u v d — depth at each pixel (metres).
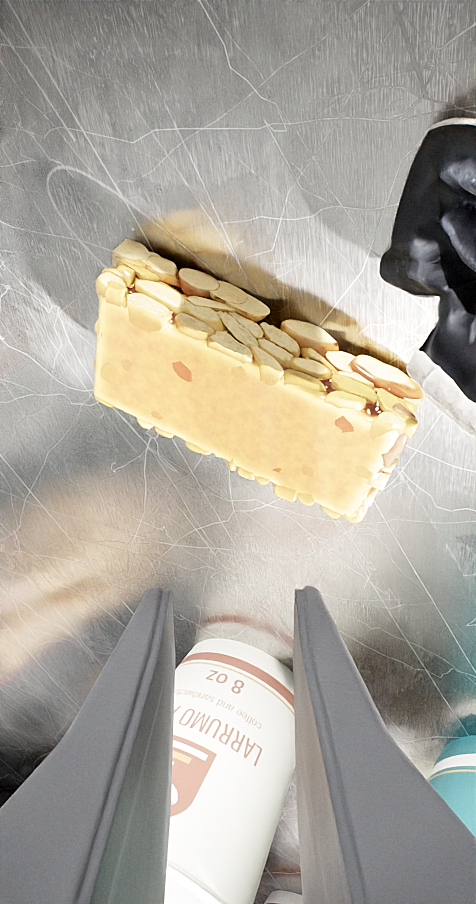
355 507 0.195
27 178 0.191
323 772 0.070
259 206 0.170
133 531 0.279
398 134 0.148
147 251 0.188
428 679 0.265
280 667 0.297
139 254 0.186
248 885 0.256
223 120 0.160
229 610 0.288
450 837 0.062
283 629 0.282
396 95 0.143
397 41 0.137
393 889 0.058
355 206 0.161
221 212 0.175
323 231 0.168
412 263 0.156
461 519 0.208
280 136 0.157
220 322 0.180
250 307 0.184
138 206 0.183
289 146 0.158
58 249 0.203
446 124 0.133
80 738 0.072
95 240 0.196
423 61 0.137
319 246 0.171
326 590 0.255
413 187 0.151
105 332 0.187
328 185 0.160
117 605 0.322
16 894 0.057
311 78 0.147
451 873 0.059
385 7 0.134
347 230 0.165
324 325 0.184
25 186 0.193
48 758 0.070
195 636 0.312
